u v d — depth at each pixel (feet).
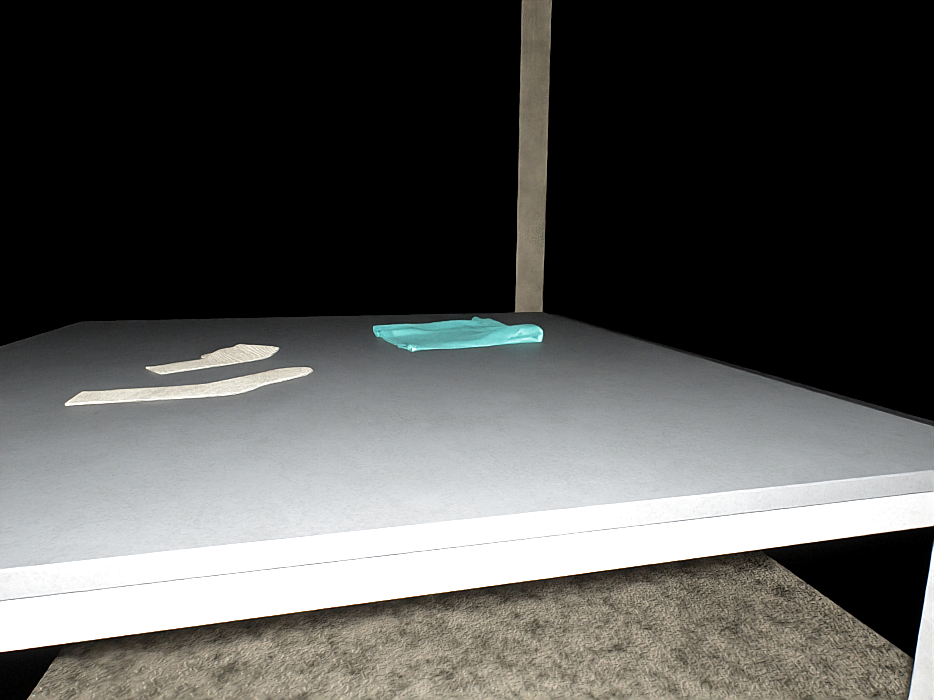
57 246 4.932
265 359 3.333
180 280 8.808
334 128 10.470
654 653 4.755
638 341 4.075
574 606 5.373
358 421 2.155
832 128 5.298
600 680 4.453
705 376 2.961
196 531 1.315
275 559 1.282
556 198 11.606
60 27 5.126
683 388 2.701
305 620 5.146
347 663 4.617
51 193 4.858
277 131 10.272
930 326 4.484
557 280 11.914
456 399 2.478
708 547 1.602
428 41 10.562
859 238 5.064
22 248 4.377
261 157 10.289
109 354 3.455
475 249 11.425
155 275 7.592
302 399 2.462
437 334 4.158
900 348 4.729
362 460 1.760
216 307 10.561
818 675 4.521
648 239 8.463
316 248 10.764
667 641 4.902
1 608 1.195
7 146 4.221
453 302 11.515
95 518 1.374
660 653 4.755
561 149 11.453
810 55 5.512
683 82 7.500
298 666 4.581
